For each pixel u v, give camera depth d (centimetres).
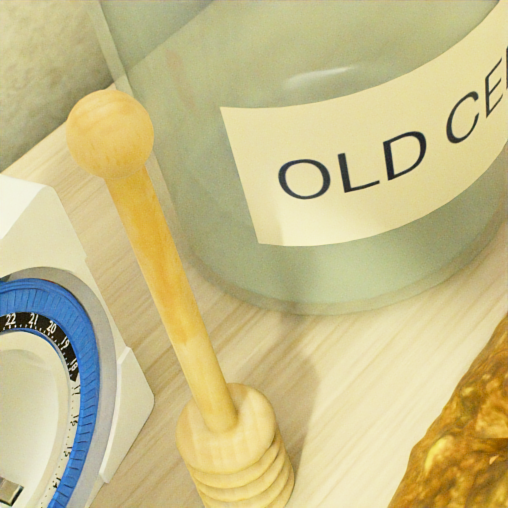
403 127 20.7
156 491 23.1
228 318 25.8
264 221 22.5
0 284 19.0
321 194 21.6
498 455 15.0
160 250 16.4
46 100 32.7
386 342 24.5
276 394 24.1
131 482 23.3
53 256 19.6
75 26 32.3
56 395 21.5
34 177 30.6
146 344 25.8
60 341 21.1
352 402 23.6
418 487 16.5
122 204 15.6
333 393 23.8
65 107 33.4
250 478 20.7
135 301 26.7
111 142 14.3
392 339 24.5
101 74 33.9
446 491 15.6
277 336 25.2
